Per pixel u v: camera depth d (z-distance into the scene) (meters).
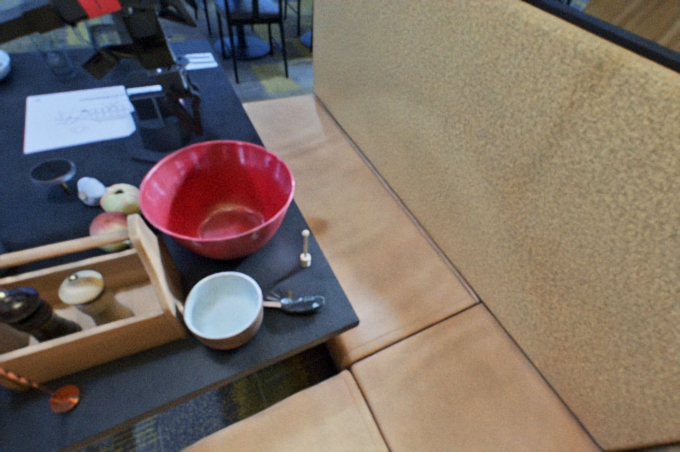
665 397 0.635
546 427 0.842
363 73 1.256
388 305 1.016
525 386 0.903
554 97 0.661
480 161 0.869
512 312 0.933
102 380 0.531
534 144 0.723
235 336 0.515
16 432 0.476
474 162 0.889
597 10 2.170
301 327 0.624
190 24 0.612
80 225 0.717
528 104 0.711
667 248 0.562
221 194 0.775
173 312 0.517
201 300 0.583
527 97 0.709
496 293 0.968
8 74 1.057
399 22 0.996
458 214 1.010
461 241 1.037
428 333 0.971
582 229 0.681
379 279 1.077
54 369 0.503
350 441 0.777
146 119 0.844
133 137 0.909
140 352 0.564
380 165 1.357
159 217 0.632
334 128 1.603
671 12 1.869
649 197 0.565
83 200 0.734
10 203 0.734
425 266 1.128
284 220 0.790
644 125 0.547
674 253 0.556
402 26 0.990
